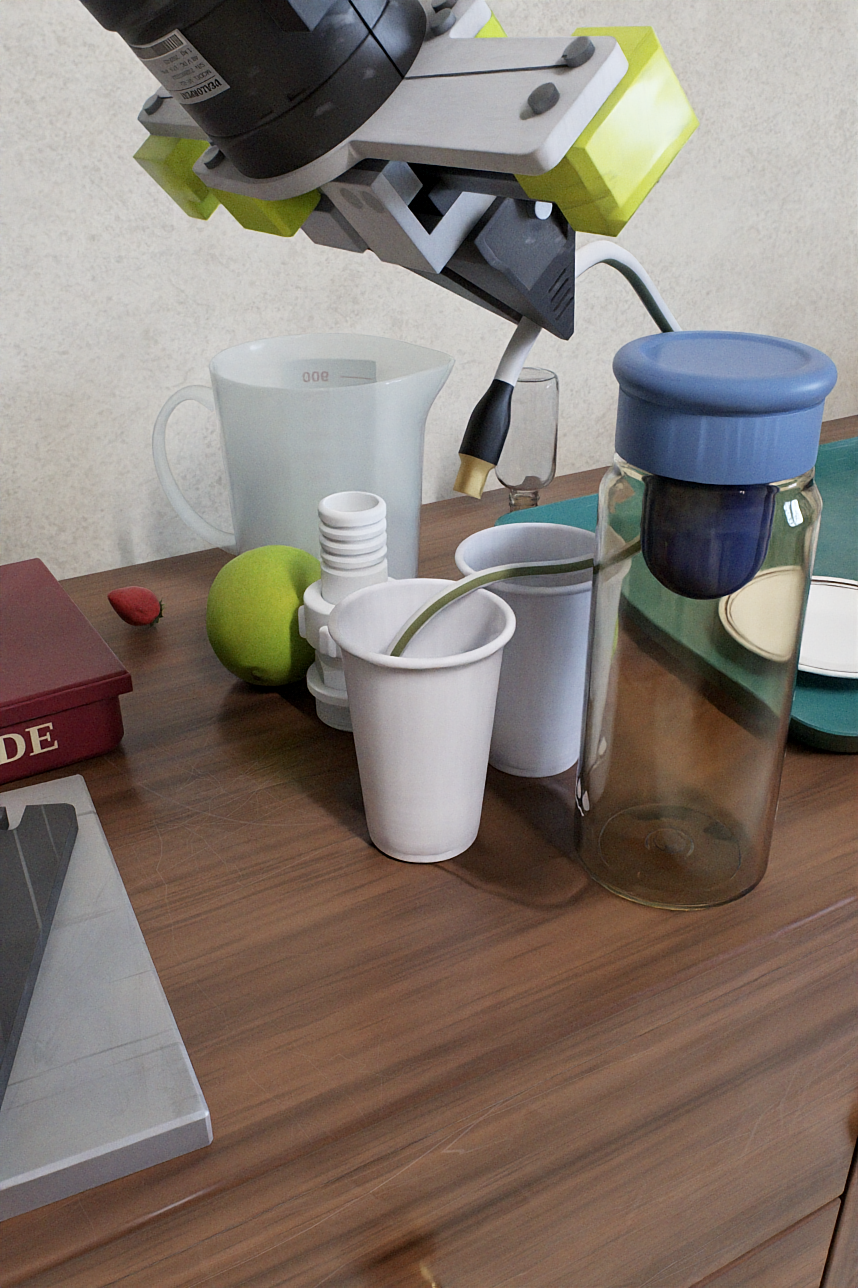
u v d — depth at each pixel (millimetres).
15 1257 318
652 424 369
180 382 718
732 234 882
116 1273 331
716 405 353
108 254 666
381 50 238
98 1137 334
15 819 468
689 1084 462
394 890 454
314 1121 358
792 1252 581
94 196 649
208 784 517
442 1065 377
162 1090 349
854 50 868
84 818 469
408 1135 372
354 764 530
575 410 877
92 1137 334
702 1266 536
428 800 447
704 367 369
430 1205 408
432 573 712
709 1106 477
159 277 686
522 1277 460
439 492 847
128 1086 350
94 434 705
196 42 227
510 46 226
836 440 935
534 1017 395
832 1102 532
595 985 408
